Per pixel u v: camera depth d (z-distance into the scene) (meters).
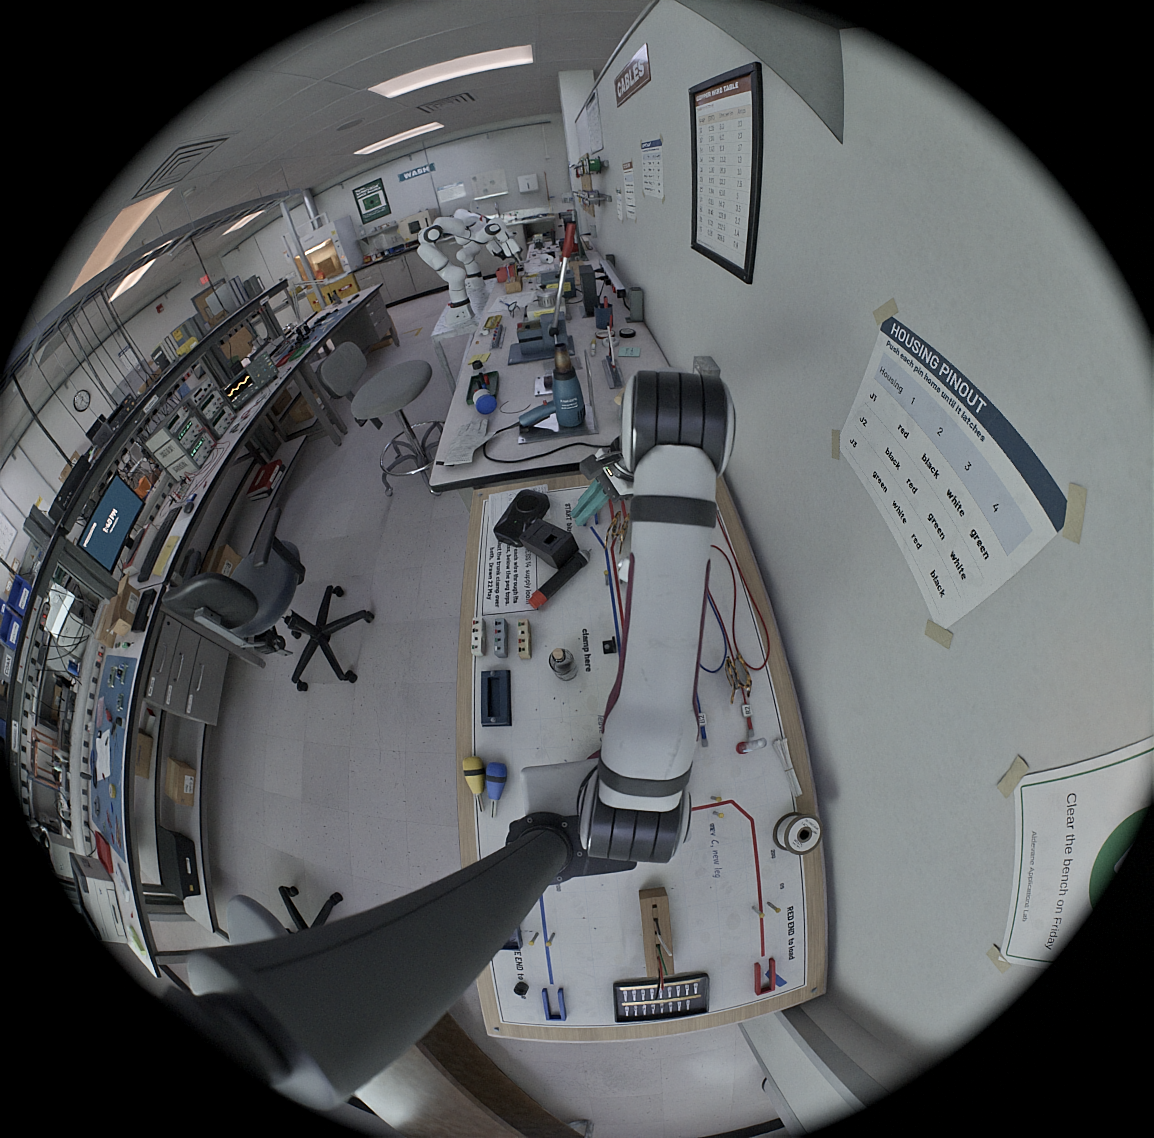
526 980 0.342
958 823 0.185
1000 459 0.166
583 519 0.650
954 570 0.242
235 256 2.983
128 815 0.405
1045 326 0.074
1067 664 0.104
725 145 0.339
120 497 0.874
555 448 0.965
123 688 0.660
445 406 2.572
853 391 0.350
